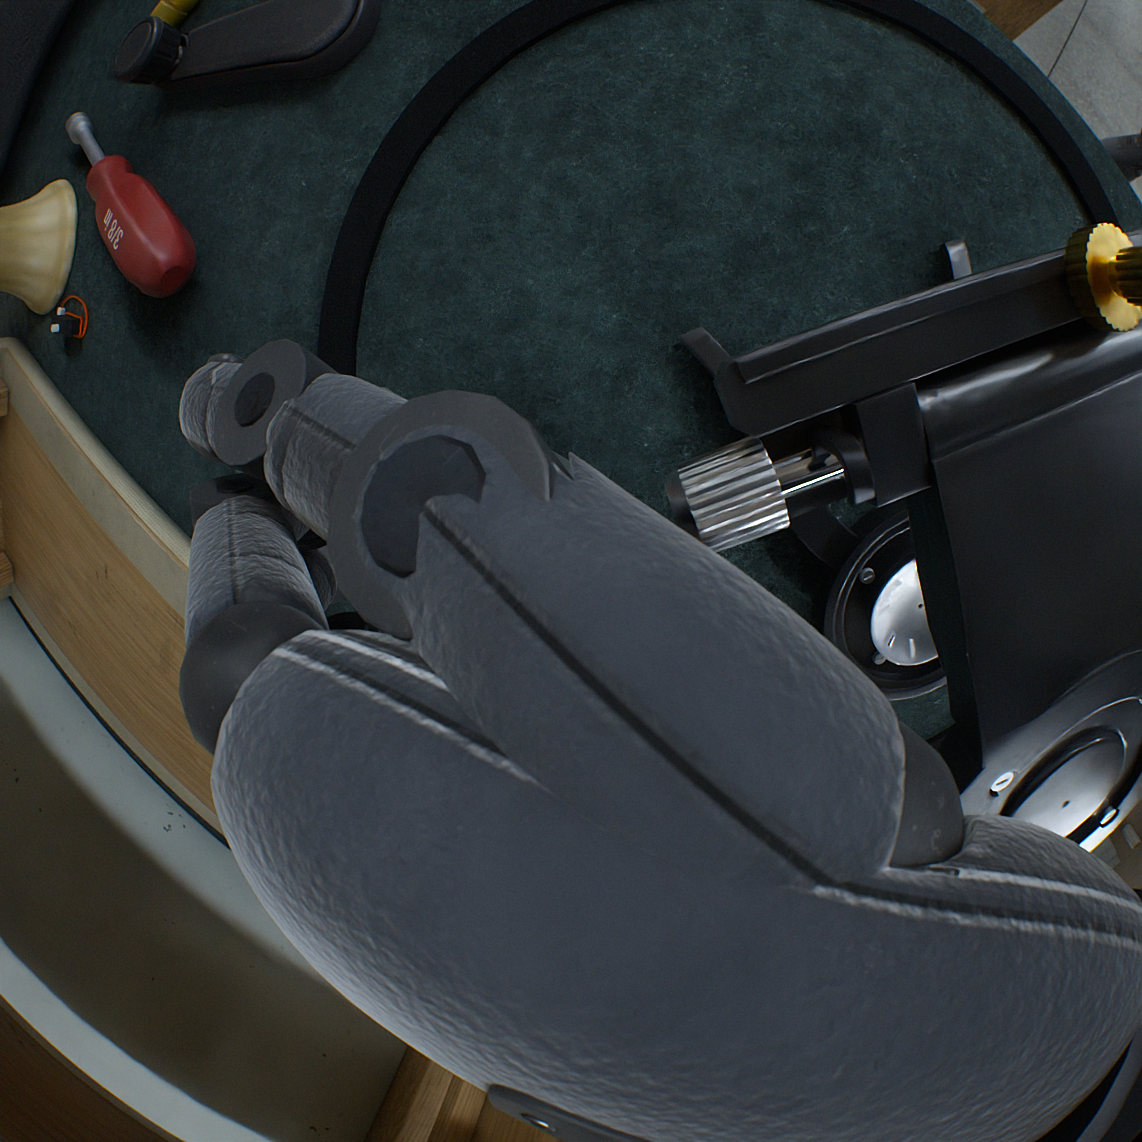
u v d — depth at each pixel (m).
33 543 0.234
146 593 0.203
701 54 0.095
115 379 0.186
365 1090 0.217
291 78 0.119
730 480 0.058
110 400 0.191
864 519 0.129
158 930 0.234
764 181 0.106
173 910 0.255
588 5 0.093
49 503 0.210
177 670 0.217
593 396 0.140
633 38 0.097
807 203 0.105
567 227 0.125
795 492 0.059
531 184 0.122
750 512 0.058
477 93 0.114
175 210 0.148
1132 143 0.160
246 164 0.136
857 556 0.125
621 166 0.115
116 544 0.198
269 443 0.054
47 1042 0.087
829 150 0.097
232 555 0.055
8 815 0.206
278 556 0.059
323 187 0.134
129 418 0.191
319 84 0.120
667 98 0.103
